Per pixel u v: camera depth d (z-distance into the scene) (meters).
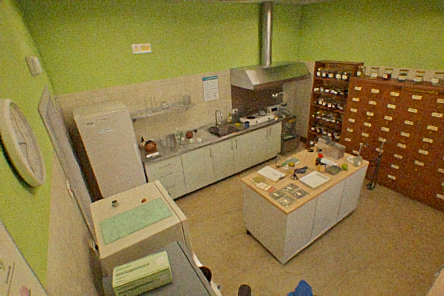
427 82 3.313
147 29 3.256
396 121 3.474
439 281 1.572
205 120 4.331
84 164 3.384
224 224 3.325
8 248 0.465
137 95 3.485
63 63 2.850
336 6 4.155
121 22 3.050
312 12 4.566
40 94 1.681
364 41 3.939
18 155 0.640
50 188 1.020
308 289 2.371
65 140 2.381
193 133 4.149
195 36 3.682
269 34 4.169
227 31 3.968
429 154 3.245
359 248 2.841
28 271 0.517
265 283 2.501
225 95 4.395
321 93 4.570
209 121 4.389
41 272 0.611
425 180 3.375
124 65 3.246
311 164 3.043
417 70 3.231
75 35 2.825
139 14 3.137
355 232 3.069
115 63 3.174
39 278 0.586
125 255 1.248
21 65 1.332
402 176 3.621
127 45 3.182
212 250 2.926
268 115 4.597
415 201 3.553
